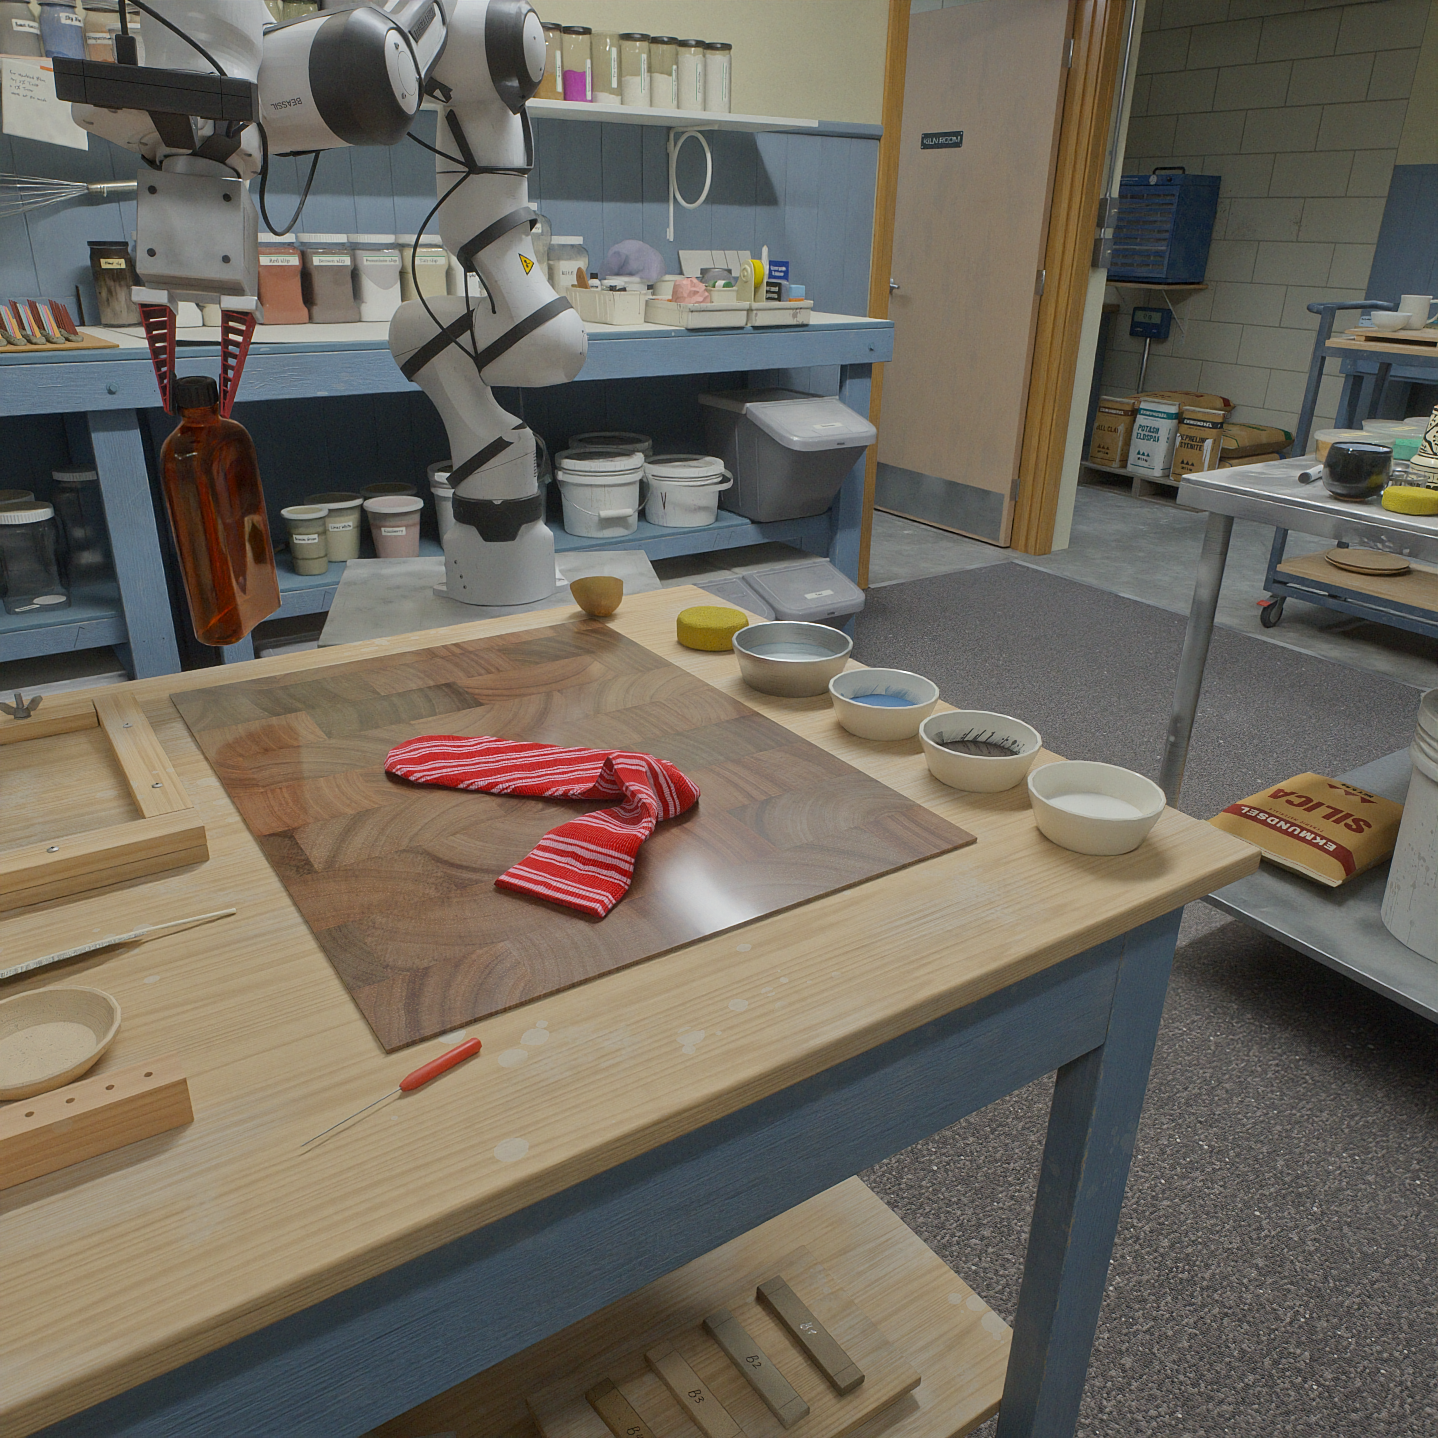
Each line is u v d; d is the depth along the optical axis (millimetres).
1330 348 3605
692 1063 585
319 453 3069
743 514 3310
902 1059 696
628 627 1205
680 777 813
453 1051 579
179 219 880
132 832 738
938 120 4683
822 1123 673
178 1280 461
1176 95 6068
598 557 1796
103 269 2537
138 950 665
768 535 3330
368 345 2466
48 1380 421
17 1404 413
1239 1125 1765
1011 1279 1500
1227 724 3194
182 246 880
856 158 3676
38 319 2354
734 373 3696
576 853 740
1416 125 5167
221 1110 548
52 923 689
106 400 2230
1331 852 1950
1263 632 3928
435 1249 539
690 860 763
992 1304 1465
